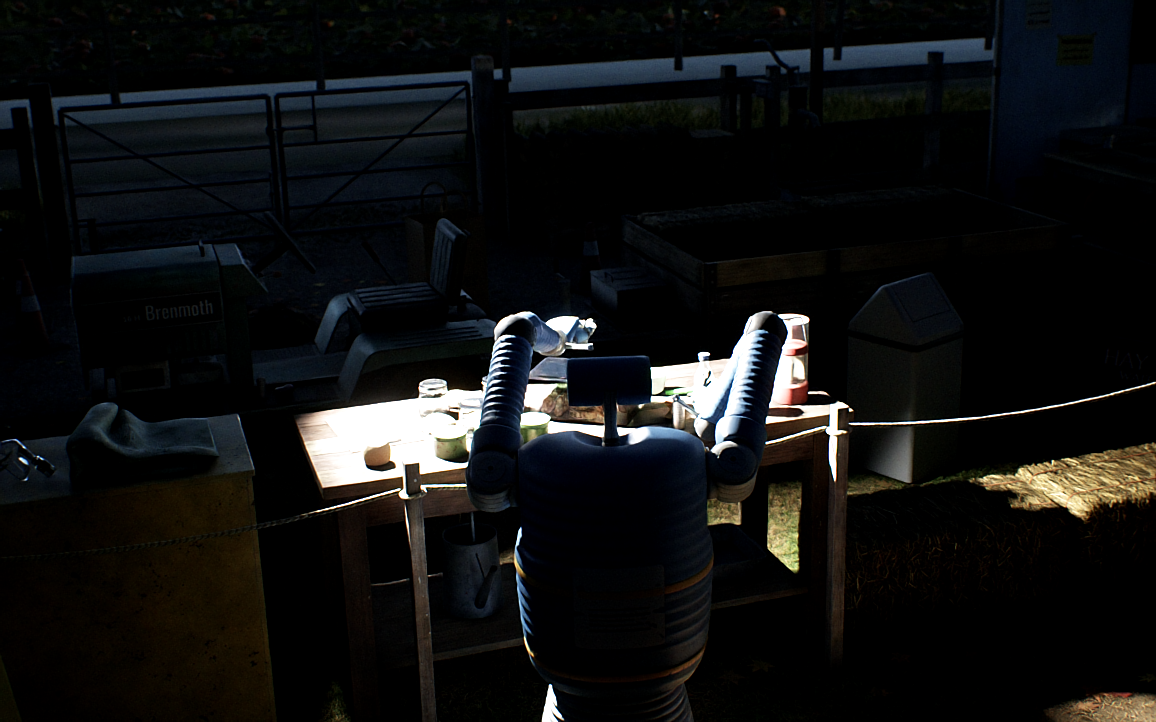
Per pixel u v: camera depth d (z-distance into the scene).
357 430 4.504
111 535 3.937
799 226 7.521
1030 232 7.157
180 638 4.081
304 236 11.261
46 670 3.985
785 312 6.969
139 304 6.228
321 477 4.151
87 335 6.196
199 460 4.086
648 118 15.574
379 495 4.068
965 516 5.040
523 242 10.851
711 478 3.425
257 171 14.171
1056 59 10.253
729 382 3.891
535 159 10.655
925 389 6.082
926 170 12.211
